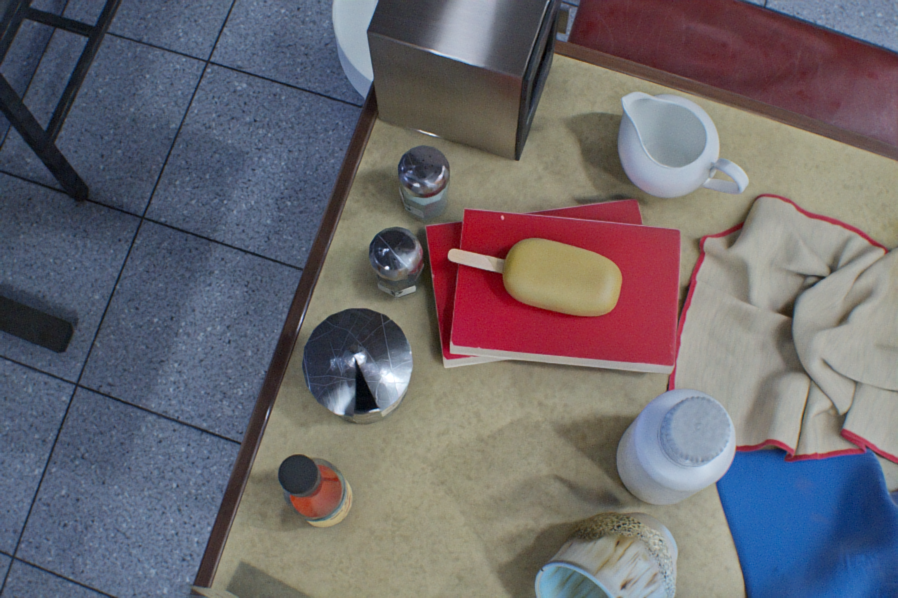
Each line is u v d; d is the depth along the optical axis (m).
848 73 1.374
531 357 0.990
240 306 1.804
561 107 1.068
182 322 1.799
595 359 0.980
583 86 1.072
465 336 0.986
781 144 1.057
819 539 0.967
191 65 1.902
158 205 1.845
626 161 0.991
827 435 0.990
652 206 1.044
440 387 1.008
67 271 1.822
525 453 0.994
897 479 0.983
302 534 0.980
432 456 0.994
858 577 0.933
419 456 0.995
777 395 0.981
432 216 1.028
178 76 1.898
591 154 1.056
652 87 1.071
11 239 1.836
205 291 1.811
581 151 1.057
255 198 1.845
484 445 0.996
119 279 1.817
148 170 1.859
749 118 1.063
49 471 1.747
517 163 1.055
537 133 1.062
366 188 1.052
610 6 1.398
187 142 1.870
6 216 1.845
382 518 0.983
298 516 0.984
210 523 1.726
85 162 1.865
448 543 0.977
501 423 1.000
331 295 1.029
